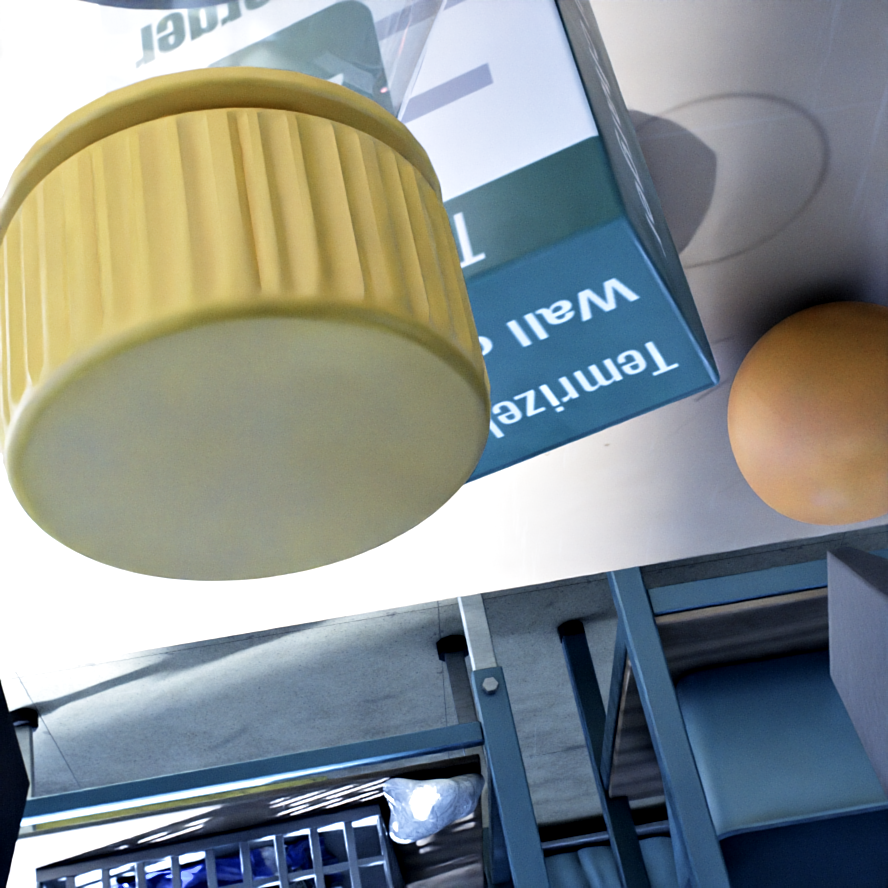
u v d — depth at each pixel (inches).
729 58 12.06
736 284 14.32
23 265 3.85
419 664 97.66
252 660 93.63
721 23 11.77
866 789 73.61
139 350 3.49
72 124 3.88
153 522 4.05
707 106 12.44
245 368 3.61
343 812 73.47
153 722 97.93
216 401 3.69
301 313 3.49
